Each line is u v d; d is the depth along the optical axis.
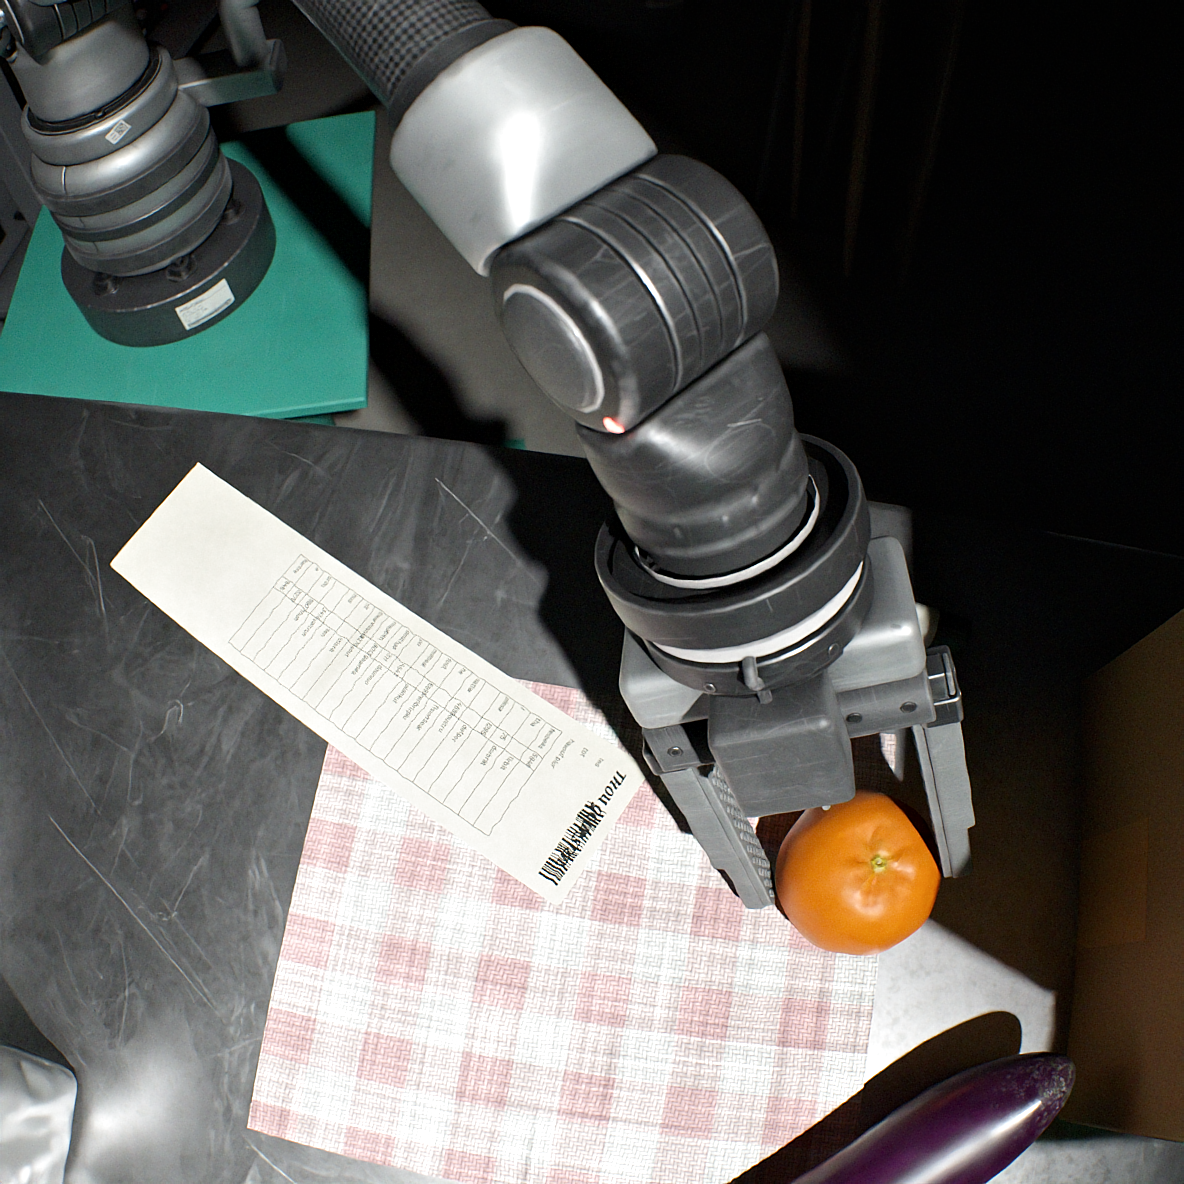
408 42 0.171
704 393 0.192
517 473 0.436
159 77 0.514
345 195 0.716
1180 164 1.872
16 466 0.439
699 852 0.363
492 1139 0.315
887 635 0.223
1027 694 0.392
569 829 0.366
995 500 1.462
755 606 0.201
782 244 1.688
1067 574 0.416
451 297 1.626
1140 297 1.668
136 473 0.437
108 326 0.632
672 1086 0.324
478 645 0.401
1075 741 0.382
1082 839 0.362
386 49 0.173
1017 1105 0.275
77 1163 0.301
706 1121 0.319
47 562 0.416
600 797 0.371
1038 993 0.337
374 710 0.385
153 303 0.613
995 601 0.410
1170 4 2.255
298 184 0.723
